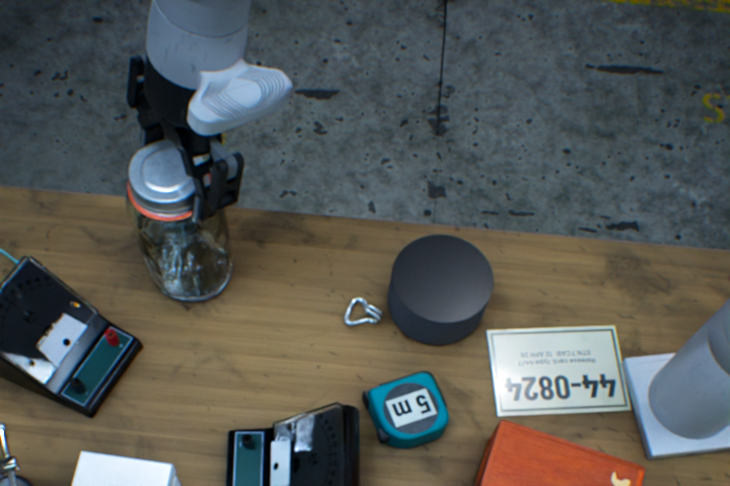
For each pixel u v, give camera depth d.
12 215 0.938
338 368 0.888
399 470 0.850
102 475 0.767
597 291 0.934
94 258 0.923
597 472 0.793
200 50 0.596
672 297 0.936
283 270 0.927
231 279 0.920
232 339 0.895
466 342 0.905
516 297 0.927
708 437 0.857
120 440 0.849
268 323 0.903
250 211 0.953
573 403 0.883
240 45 0.614
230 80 0.619
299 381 0.880
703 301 0.935
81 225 0.937
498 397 0.882
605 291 0.935
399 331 0.906
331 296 0.918
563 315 0.922
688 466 0.865
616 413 0.883
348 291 0.921
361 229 0.950
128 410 0.861
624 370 0.894
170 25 0.585
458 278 0.865
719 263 0.954
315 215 0.954
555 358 0.901
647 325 0.922
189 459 0.845
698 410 0.799
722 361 0.726
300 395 0.875
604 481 0.791
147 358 0.883
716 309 0.932
